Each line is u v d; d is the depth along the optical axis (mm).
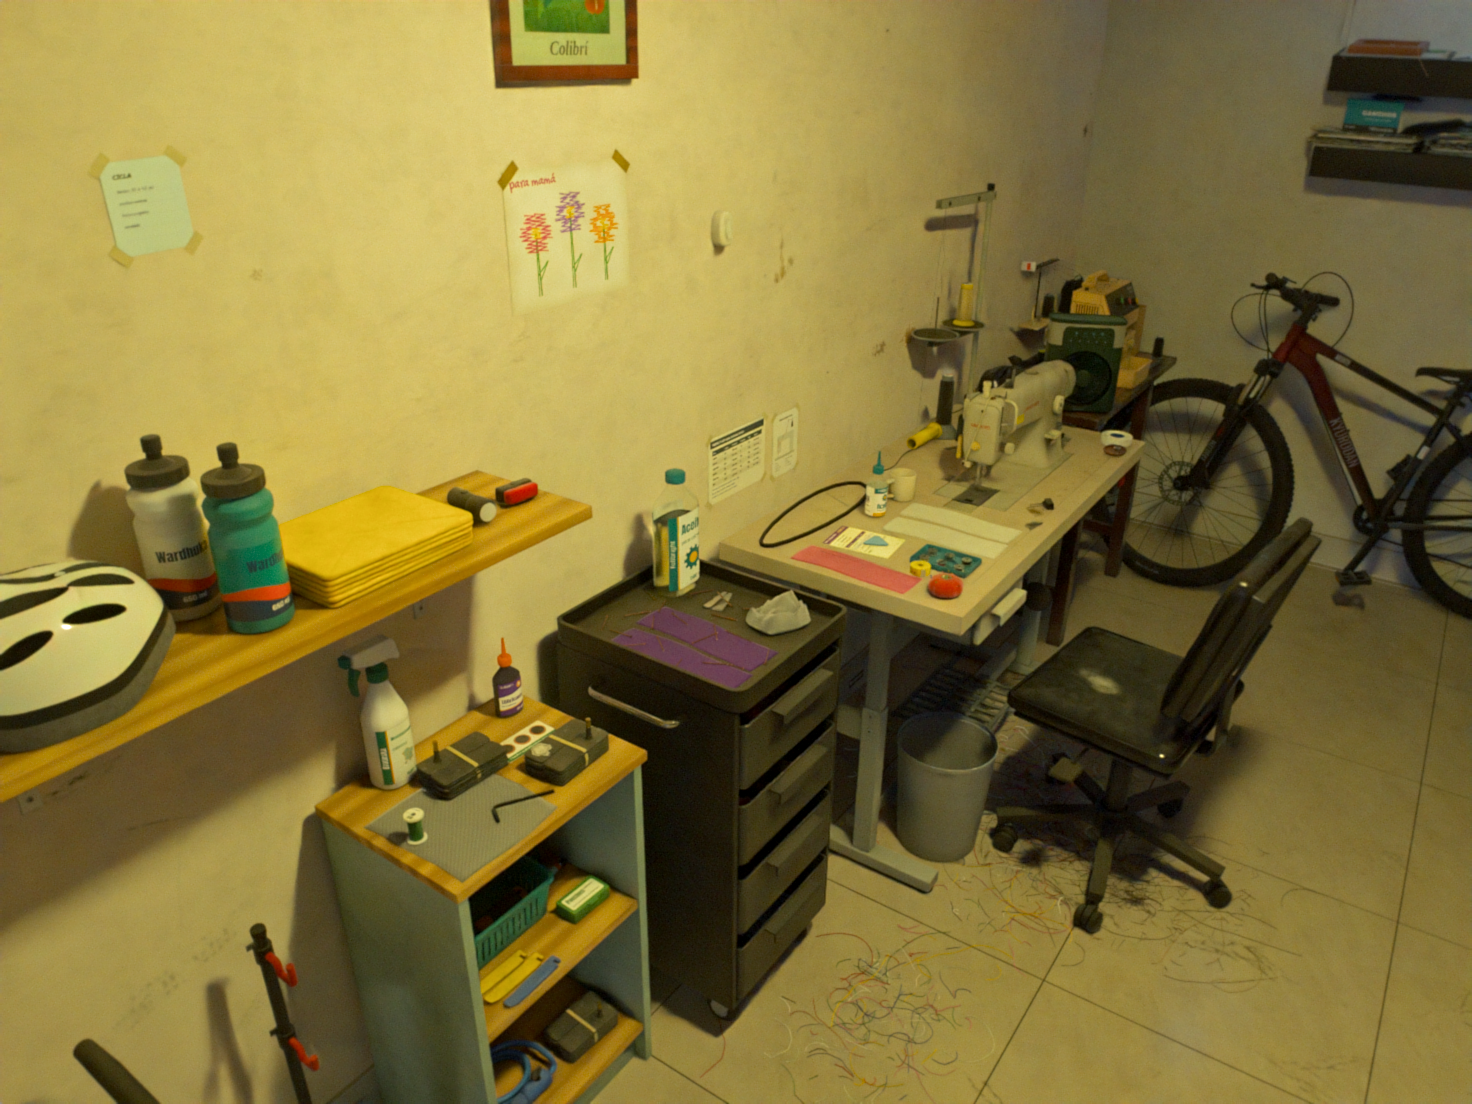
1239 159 3619
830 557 2160
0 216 1024
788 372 2355
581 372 1796
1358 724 2963
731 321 2123
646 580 2026
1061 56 3216
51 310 1086
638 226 1819
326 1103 1725
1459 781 2725
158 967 1395
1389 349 3555
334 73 1282
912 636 2824
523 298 1639
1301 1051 1968
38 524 1130
